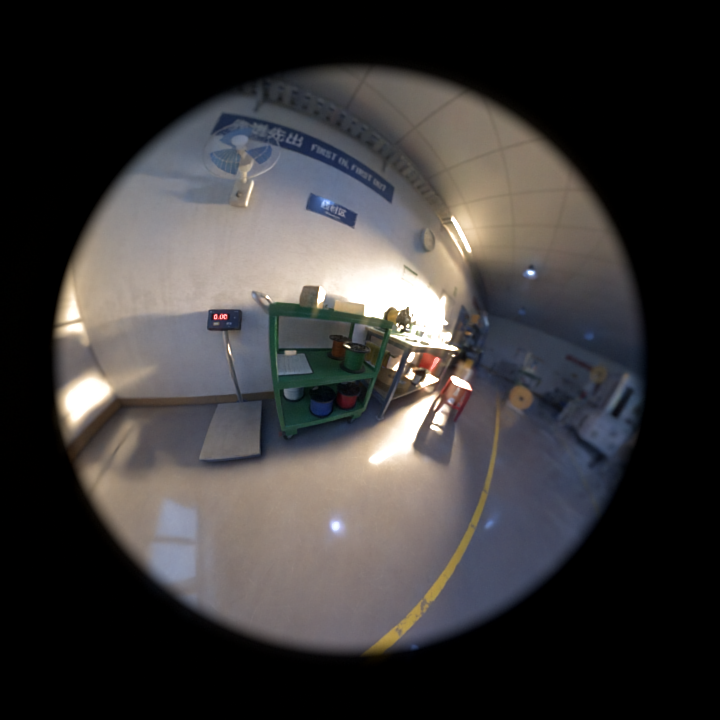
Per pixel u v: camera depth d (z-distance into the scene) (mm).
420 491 555
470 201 692
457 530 286
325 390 901
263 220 495
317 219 641
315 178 451
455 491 518
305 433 878
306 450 751
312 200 546
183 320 492
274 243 610
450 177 518
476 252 1603
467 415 1355
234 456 487
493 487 462
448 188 672
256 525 272
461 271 1797
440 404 1321
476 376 3226
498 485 461
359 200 661
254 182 317
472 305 2789
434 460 774
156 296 315
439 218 1041
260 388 1017
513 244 863
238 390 831
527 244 670
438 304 1794
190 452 405
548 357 2444
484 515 308
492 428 1107
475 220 935
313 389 870
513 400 1623
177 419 517
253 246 555
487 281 2371
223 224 384
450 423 1197
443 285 1667
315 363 842
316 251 765
